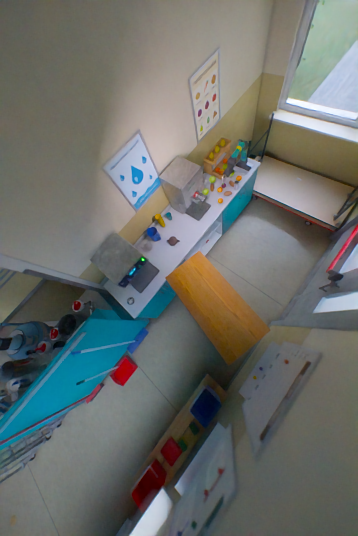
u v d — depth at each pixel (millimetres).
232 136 2641
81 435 2533
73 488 2349
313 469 620
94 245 1804
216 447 1401
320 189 2659
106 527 2153
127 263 1690
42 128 1033
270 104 2564
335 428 646
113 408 2561
